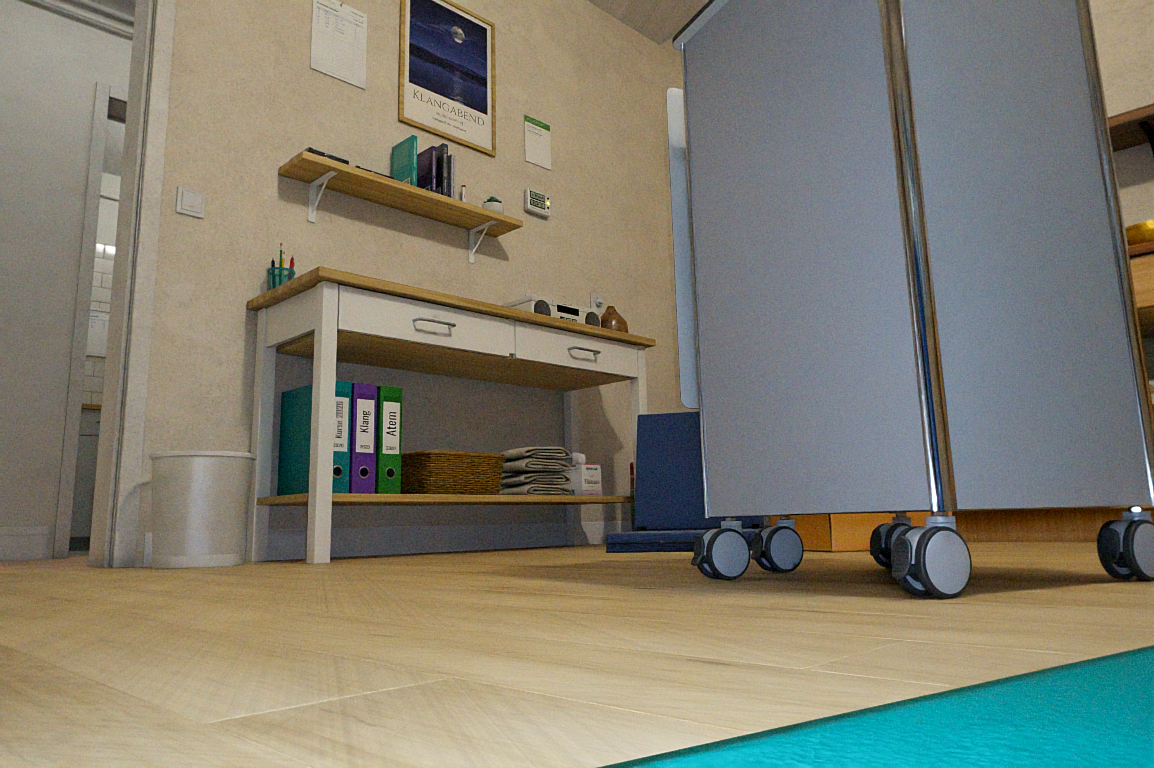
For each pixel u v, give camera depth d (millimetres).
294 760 308
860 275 963
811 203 1049
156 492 2067
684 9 3997
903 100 928
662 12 4016
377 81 2971
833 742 295
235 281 2485
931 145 944
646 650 549
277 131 2658
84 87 3570
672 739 323
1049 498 923
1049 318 981
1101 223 1062
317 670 502
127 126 2497
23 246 3317
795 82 1092
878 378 929
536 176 3486
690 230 1297
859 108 981
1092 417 983
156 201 2341
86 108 3564
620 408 3648
